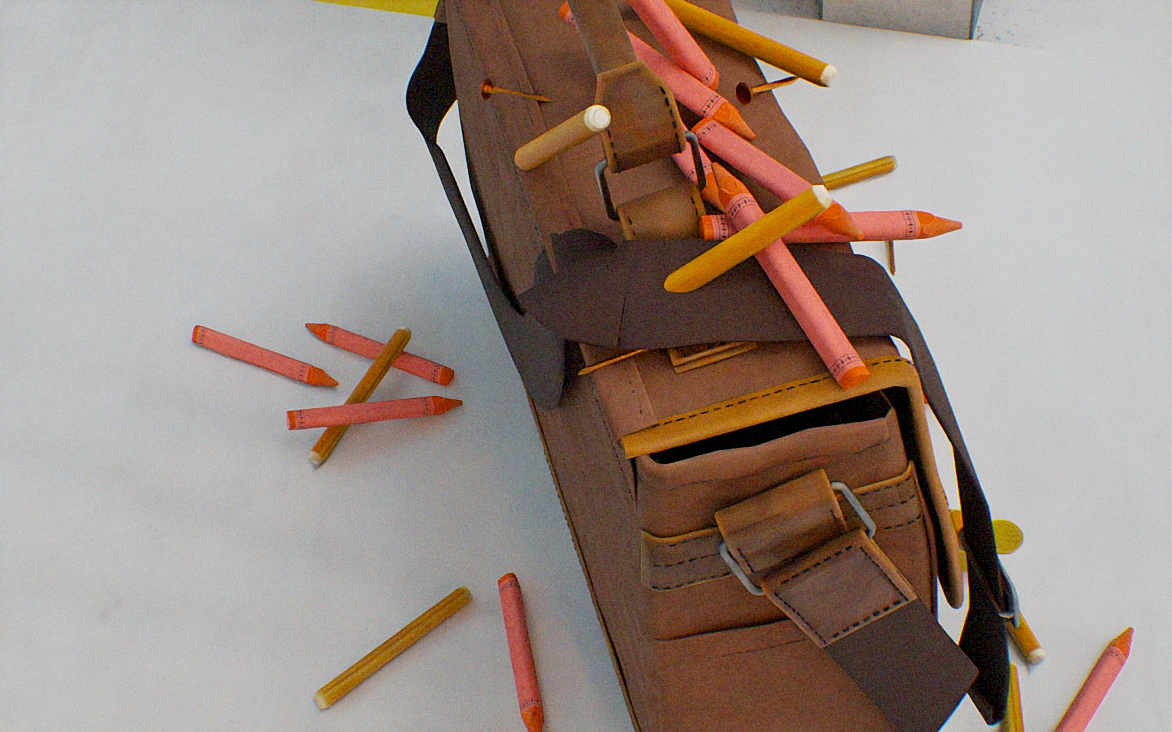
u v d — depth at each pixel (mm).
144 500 1060
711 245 698
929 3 1248
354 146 1241
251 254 1183
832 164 1194
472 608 995
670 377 686
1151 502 1005
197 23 1340
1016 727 913
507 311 898
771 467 679
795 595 711
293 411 1057
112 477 1073
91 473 1076
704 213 710
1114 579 975
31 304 1169
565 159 767
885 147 1200
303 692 970
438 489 1049
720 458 669
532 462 1056
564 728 944
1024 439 1039
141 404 1108
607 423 721
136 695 976
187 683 979
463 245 1173
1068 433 1039
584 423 778
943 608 972
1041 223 1145
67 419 1105
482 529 1028
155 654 992
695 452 1037
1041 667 945
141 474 1073
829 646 754
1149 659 943
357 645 986
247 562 1026
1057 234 1138
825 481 673
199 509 1053
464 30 909
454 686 965
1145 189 1157
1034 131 1199
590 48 693
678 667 761
